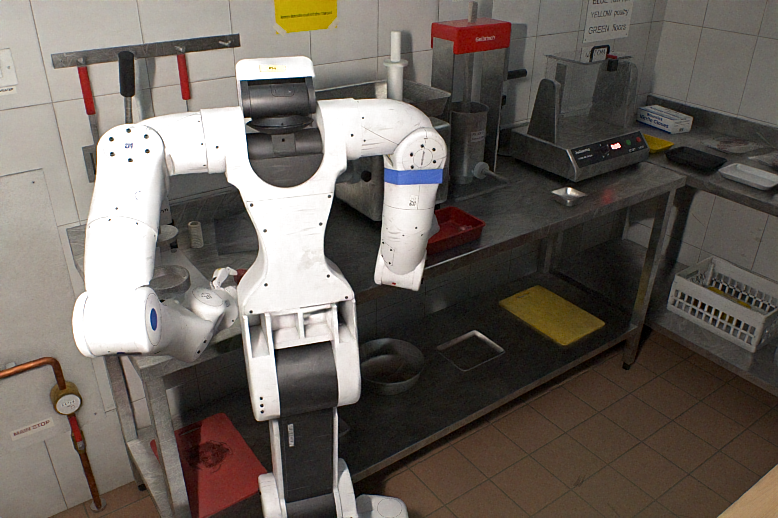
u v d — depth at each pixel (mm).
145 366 1364
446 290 2804
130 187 890
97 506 2125
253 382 1134
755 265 2892
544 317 2721
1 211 1634
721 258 3020
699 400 2634
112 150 934
